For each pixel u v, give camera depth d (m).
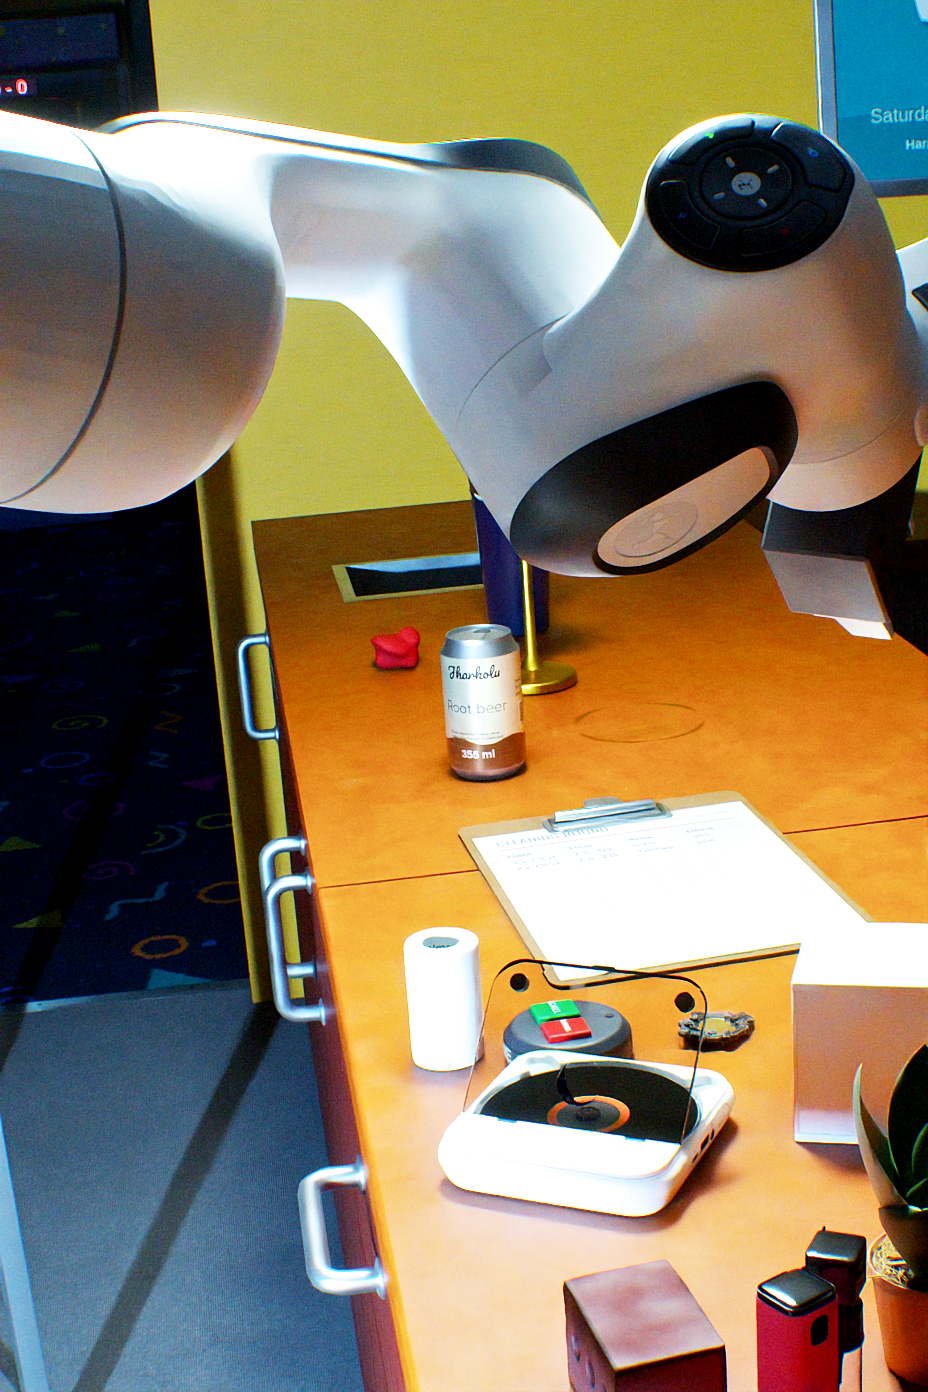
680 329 0.712
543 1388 0.929
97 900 3.539
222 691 2.964
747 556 2.490
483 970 1.384
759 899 1.458
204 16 2.712
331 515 2.900
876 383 0.778
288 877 1.851
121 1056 2.946
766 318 0.709
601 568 0.766
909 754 1.748
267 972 3.088
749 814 1.625
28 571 6.134
